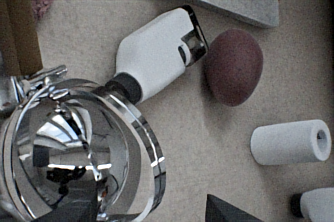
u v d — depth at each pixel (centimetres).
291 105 70.6
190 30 52.4
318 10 79.1
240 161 61.4
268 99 66.9
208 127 58.1
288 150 59.9
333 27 81.9
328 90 78.3
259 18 67.3
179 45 51.0
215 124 59.0
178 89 55.4
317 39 77.8
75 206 18.4
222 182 58.6
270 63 68.2
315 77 76.1
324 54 78.8
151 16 53.9
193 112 56.6
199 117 57.2
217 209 19.0
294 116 70.8
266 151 61.7
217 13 61.6
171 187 53.0
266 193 64.2
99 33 48.8
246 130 62.9
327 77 78.6
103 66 48.6
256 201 62.6
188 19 52.4
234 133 61.2
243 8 65.1
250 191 62.0
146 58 47.7
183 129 55.2
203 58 58.9
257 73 55.7
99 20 49.0
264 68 67.1
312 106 74.5
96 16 48.8
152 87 47.9
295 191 68.8
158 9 54.7
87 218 18.6
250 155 62.9
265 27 66.3
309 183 71.5
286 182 67.6
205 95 58.4
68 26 46.4
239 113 62.3
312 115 74.2
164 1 55.5
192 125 56.3
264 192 64.0
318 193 65.5
